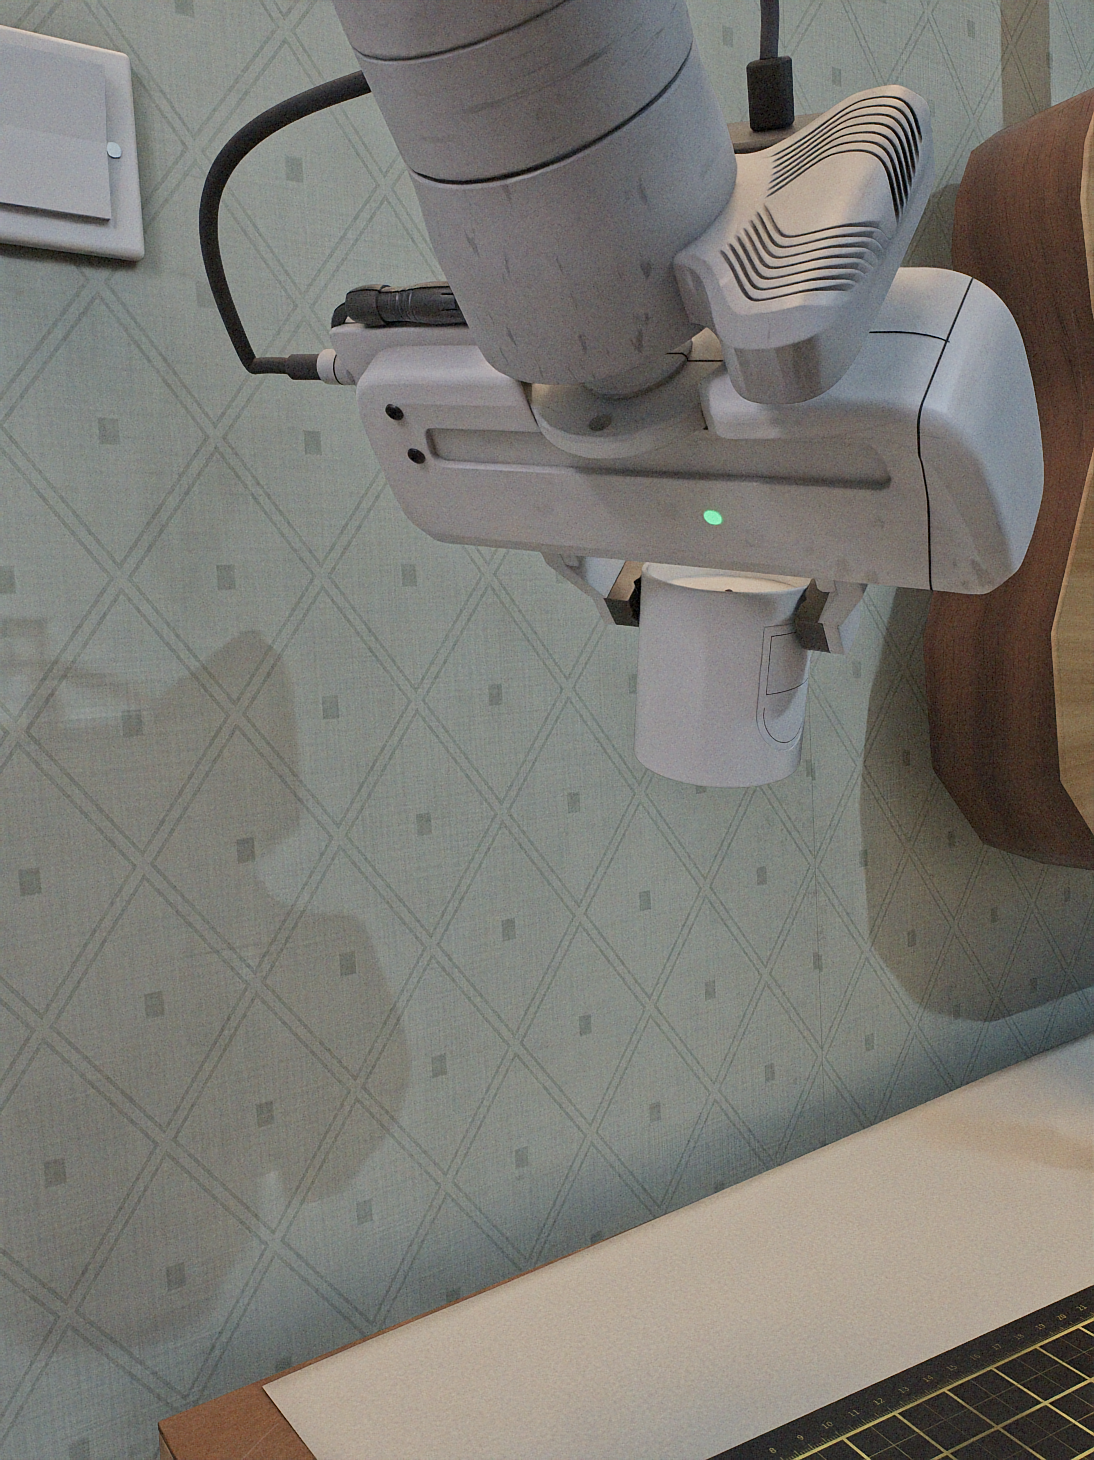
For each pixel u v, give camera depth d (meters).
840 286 0.238
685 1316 0.507
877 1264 0.540
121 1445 0.489
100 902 0.477
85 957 0.474
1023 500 0.295
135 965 0.485
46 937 0.466
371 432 0.366
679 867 0.651
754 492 0.314
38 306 0.457
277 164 0.509
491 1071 0.586
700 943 0.661
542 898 0.600
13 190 0.439
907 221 0.260
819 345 0.236
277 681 0.516
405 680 0.552
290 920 0.523
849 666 0.724
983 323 0.275
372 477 0.539
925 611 0.763
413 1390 0.466
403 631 0.551
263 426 0.509
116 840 0.480
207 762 0.500
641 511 0.341
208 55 0.491
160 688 0.488
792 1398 0.449
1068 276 0.656
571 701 0.606
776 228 0.255
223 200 0.496
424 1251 0.567
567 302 0.262
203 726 0.498
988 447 0.271
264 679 0.513
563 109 0.232
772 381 0.243
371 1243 0.551
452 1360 0.484
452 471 0.365
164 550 0.487
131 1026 0.486
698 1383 0.461
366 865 0.543
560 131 0.235
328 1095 0.536
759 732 0.387
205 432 0.495
